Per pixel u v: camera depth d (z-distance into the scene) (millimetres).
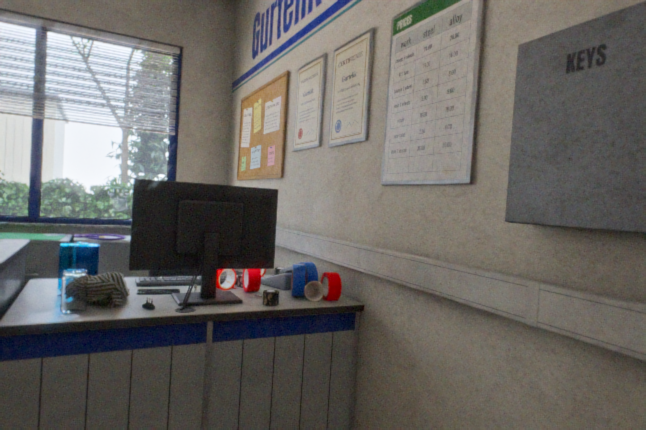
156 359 1448
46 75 3151
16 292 1612
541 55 992
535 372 1081
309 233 2193
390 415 1588
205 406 1527
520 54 1041
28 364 1290
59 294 1592
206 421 1531
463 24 1329
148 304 1494
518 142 1035
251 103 3171
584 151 895
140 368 1428
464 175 1298
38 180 3189
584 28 907
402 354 1541
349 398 1791
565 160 930
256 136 3038
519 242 1137
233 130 3617
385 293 1645
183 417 1497
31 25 3109
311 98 2267
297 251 2256
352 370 1788
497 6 1235
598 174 868
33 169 3172
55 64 3176
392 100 1635
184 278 1948
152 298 1644
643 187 796
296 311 1632
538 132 990
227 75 3695
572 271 1009
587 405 967
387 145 1651
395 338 1580
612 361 925
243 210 1737
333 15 2117
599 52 877
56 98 3185
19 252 1559
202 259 1637
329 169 2086
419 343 1464
